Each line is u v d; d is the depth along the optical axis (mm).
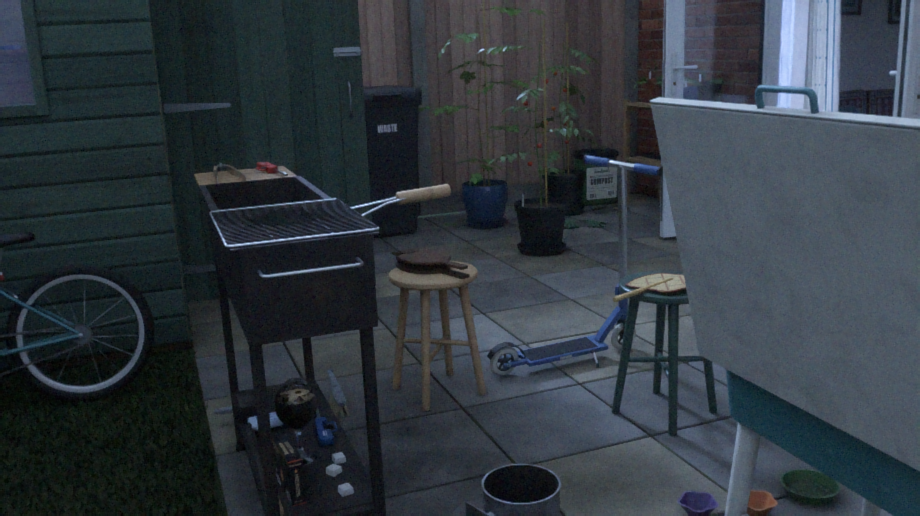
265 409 1731
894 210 1135
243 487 2367
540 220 4740
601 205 6211
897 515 1380
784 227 1370
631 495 2248
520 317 3754
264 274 1636
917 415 1236
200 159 3903
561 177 5784
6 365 3249
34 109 3074
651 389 2926
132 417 2794
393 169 5306
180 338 3478
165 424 2793
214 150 3905
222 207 2453
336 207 1951
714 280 1627
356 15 3883
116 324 3375
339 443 2189
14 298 2858
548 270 4505
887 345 1243
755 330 1557
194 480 2416
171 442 2654
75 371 3298
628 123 6046
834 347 1361
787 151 1295
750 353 1602
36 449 2638
